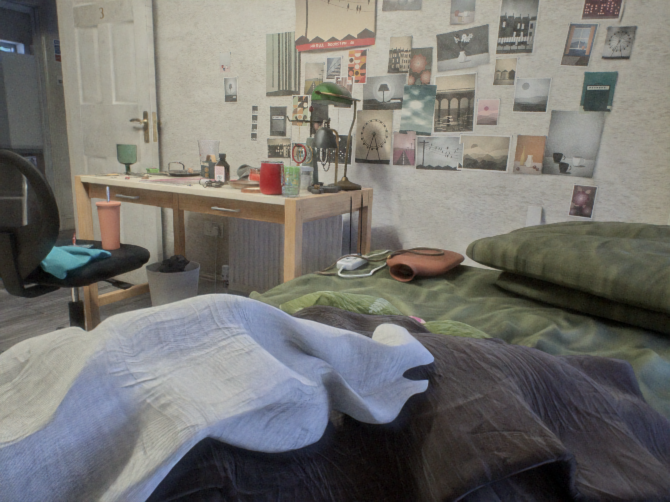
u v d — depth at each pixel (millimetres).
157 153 2817
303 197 1672
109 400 291
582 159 1825
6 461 250
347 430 427
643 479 408
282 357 385
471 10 1926
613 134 1765
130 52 2741
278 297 1236
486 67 1938
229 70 2568
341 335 406
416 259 1509
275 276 2493
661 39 1647
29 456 258
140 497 265
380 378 412
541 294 1247
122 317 341
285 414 357
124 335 328
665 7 1627
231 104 2606
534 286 1270
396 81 2129
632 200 1772
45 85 4400
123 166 2943
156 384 306
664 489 403
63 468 276
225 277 2669
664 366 889
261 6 2405
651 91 1686
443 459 363
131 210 2978
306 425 376
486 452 364
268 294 1267
